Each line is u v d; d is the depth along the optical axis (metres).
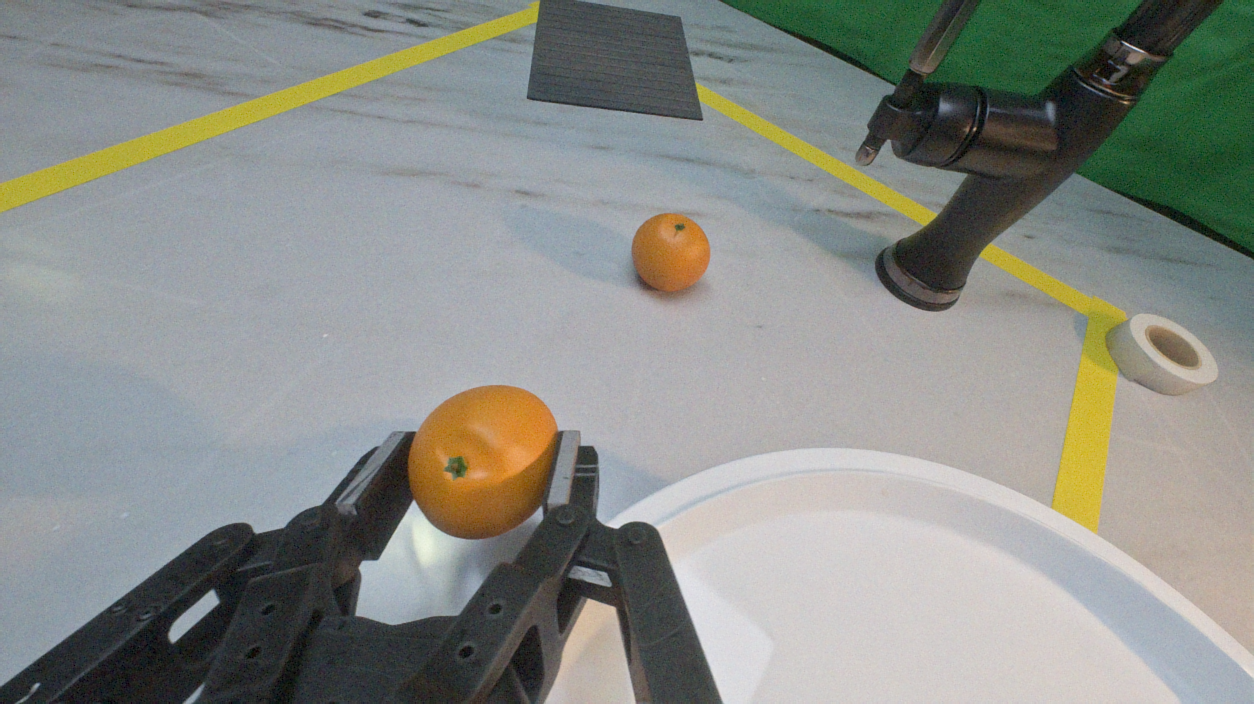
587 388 0.275
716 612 0.160
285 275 0.285
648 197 0.377
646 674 0.087
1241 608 0.262
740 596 0.164
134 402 0.232
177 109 0.349
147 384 0.238
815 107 0.499
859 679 0.156
